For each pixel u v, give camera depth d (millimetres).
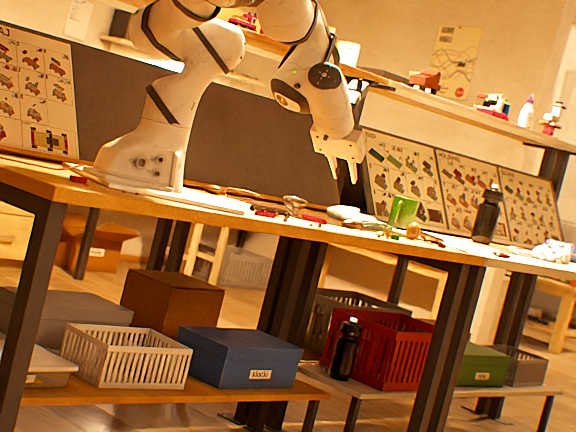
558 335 7038
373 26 6587
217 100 2981
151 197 2183
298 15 2101
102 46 5968
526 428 4491
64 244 5637
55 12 5705
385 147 3560
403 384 3507
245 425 3463
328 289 4078
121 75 2725
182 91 2303
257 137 3068
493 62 5981
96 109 2628
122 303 3297
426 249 2779
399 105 6381
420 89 3517
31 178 1966
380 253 6012
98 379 2646
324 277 6522
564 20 5759
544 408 4306
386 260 5978
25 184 1976
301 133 3232
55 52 2578
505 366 4032
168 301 3173
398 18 6465
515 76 5877
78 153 2545
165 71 2853
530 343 7269
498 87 5940
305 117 3270
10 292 2955
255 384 3044
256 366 3029
